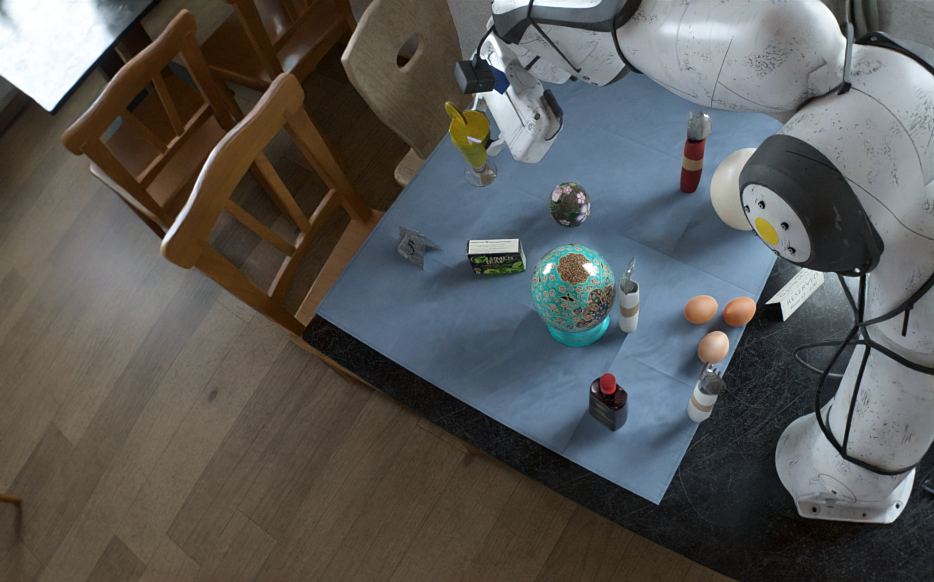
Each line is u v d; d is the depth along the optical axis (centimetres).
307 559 157.6
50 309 195.5
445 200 122.3
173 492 165.4
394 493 167.0
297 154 223.4
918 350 51.0
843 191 43.8
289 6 167.6
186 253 108.4
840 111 46.1
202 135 171.4
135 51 188.1
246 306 195.1
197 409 178.4
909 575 86.8
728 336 107.6
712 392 85.7
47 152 232.7
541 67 86.6
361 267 116.0
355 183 216.2
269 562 156.7
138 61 128.3
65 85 146.1
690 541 92.0
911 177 45.7
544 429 101.2
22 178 226.6
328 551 158.9
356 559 158.0
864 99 46.2
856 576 87.6
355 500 166.0
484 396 104.1
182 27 136.5
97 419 175.7
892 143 44.8
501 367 106.4
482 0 189.8
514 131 90.6
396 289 113.7
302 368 184.9
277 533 160.8
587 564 157.2
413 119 154.6
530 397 103.8
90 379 182.5
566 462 98.6
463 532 161.8
